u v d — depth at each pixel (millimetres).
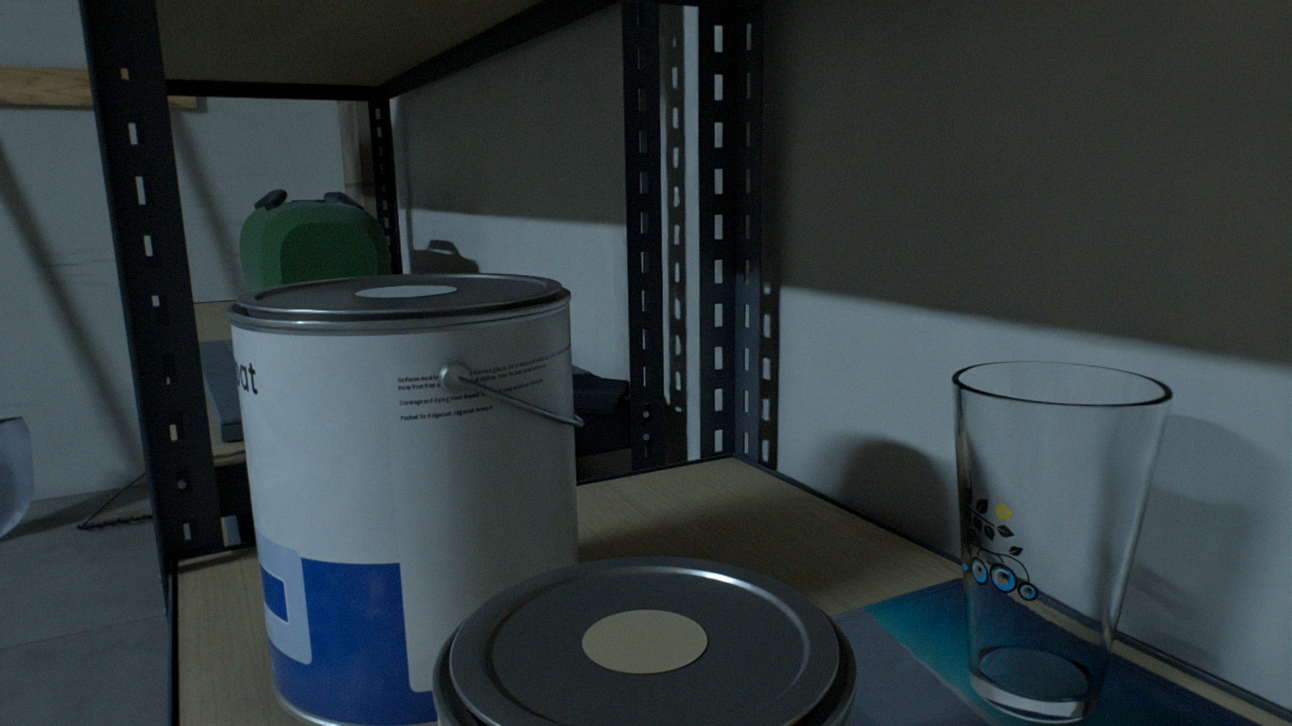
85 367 2321
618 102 979
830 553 582
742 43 719
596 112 1032
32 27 2143
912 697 418
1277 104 400
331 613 384
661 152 906
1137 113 458
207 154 2366
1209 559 451
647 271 895
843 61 650
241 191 2420
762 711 194
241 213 2430
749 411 771
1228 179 422
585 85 1051
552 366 408
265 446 382
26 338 2249
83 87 2196
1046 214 513
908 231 611
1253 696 412
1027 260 528
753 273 742
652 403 892
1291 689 423
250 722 408
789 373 753
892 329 636
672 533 620
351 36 1227
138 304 558
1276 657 427
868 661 449
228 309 395
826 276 695
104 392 2352
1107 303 485
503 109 1315
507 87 1289
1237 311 425
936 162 582
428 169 1739
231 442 789
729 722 190
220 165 2385
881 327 646
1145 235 462
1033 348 531
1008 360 549
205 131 2354
